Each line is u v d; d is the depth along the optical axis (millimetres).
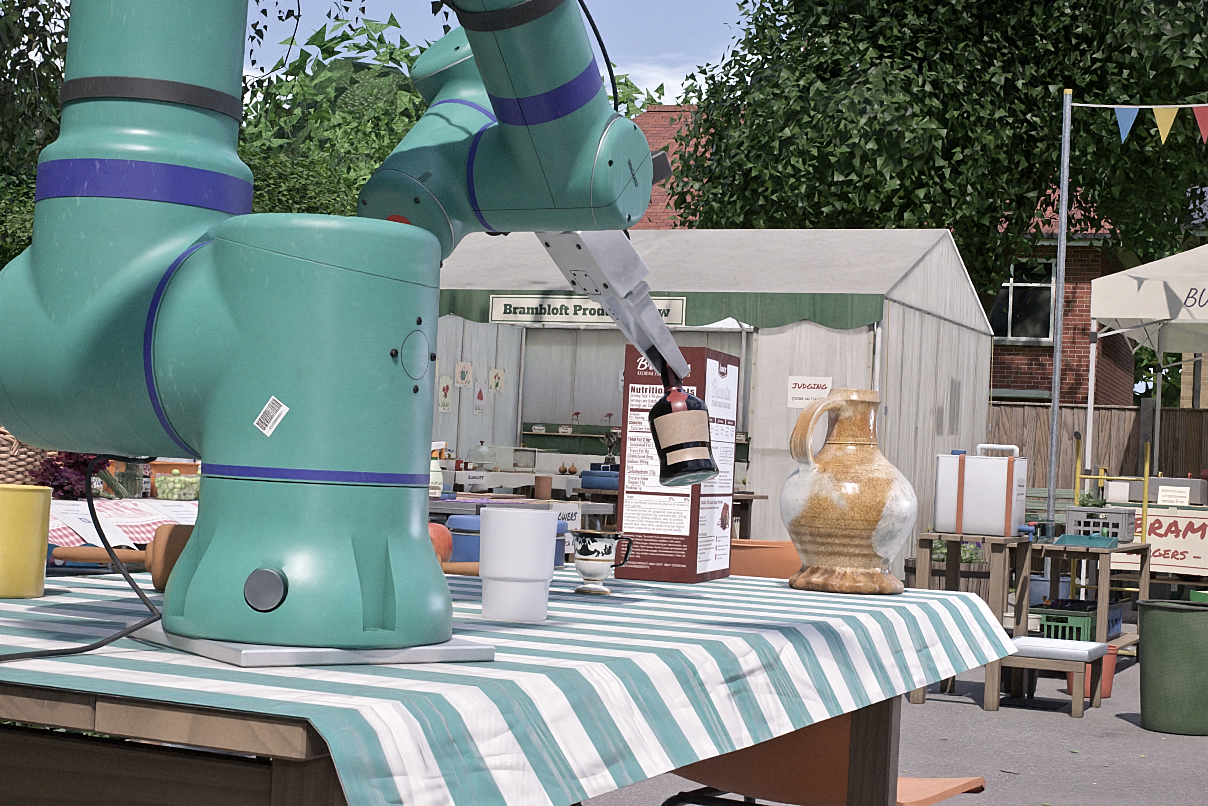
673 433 1938
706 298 13009
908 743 6301
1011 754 6157
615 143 1651
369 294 1267
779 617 1825
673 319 13080
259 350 1262
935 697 7654
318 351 1256
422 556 1299
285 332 1257
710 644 1525
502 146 1685
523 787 1125
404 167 1704
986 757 6065
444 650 1283
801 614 1877
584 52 1615
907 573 11517
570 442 16856
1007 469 7445
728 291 12975
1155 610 6881
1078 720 7123
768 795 2650
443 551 2272
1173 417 15055
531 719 1184
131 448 1375
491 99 1638
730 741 1438
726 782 2678
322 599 1235
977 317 14987
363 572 1264
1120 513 9407
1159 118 11600
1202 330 14907
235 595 1238
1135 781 5708
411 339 1291
